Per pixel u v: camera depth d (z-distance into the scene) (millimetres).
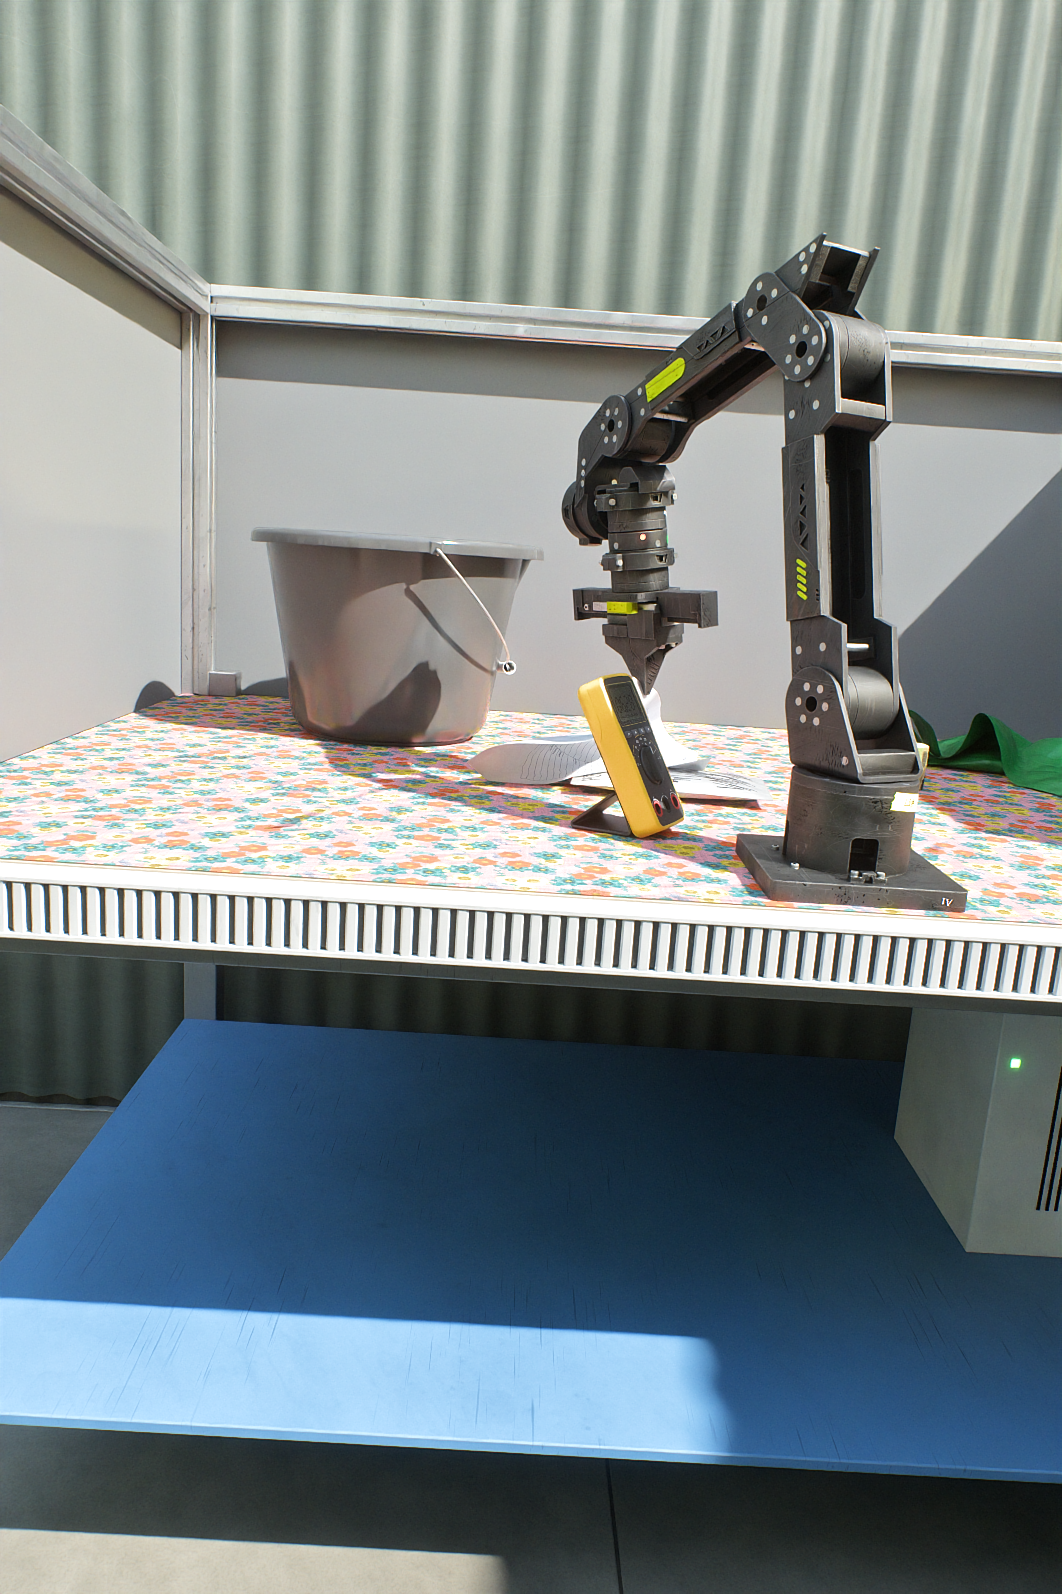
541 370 1609
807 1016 1919
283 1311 1098
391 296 1671
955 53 1612
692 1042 1932
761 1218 1311
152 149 1623
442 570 1261
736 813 1090
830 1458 960
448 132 1624
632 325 1563
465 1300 1132
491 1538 1139
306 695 1337
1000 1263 1254
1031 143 1644
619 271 1667
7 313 1055
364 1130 1451
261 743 1301
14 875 757
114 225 1220
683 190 1641
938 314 1679
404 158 1635
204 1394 985
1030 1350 1113
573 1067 1672
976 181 1654
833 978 775
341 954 767
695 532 1656
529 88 1612
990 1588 1119
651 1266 1207
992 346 1564
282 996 1907
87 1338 1044
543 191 1638
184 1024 1732
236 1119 1458
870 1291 1189
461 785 1137
